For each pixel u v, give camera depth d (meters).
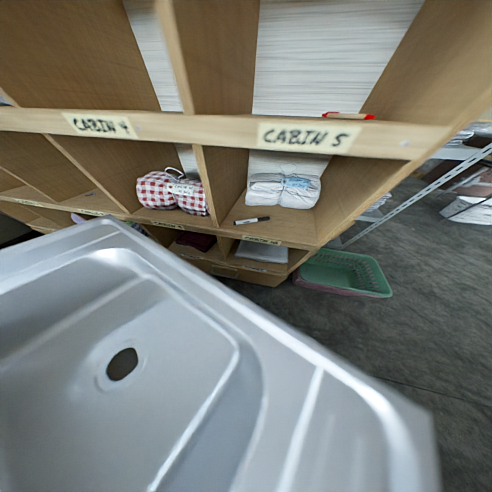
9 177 0.593
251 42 0.301
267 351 0.150
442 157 0.532
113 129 0.227
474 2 0.165
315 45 0.317
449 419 0.573
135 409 0.194
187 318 0.280
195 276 0.205
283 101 0.406
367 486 0.095
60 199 0.535
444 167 2.423
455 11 0.187
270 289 0.973
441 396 0.620
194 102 0.190
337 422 0.115
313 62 0.337
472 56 0.151
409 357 0.718
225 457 0.118
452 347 0.754
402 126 0.156
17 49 0.223
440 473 0.486
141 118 0.204
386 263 1.172
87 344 0.245
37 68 0.244
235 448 0.117
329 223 0.370
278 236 0.423
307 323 0.821
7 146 0.404
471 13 0.165
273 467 0.101
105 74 0.328
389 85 0.285
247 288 0.974
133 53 0.367
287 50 0.330
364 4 0.268
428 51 0.212
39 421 0.185
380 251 1.275
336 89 0.366
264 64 0.355
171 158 0.592
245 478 0.098
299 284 0.955
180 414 0.192
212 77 0.211
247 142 0.202
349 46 0.309
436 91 0.180
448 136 0.160
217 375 0.221
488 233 1.521
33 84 0.245
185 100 0.184
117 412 0.192
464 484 0.472
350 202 0.301
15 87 0.230
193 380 0.216
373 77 0.338
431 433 0.107
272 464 0.102
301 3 0.280
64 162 0.518
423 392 0.628
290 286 0.994
